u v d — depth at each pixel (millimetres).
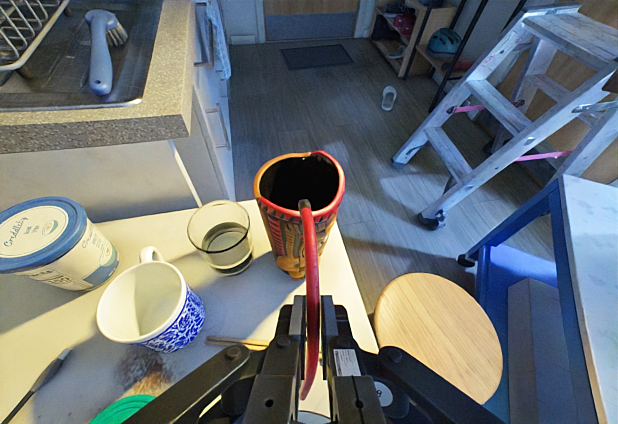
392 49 2429
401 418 96
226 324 359
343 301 384
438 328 646
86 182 407
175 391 85
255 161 1573
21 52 417
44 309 364
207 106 797
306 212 171
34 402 309
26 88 371
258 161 1574
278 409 73
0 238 302
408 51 2057
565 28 944
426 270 1211
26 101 345
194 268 403
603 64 810
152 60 427
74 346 339
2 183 381
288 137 1711
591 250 637
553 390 696
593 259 624
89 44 452
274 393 78
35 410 305
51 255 293
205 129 743
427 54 1888
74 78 392
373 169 1573
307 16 2393
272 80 2106
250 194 1427
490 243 1043
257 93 1991
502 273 982
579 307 565
